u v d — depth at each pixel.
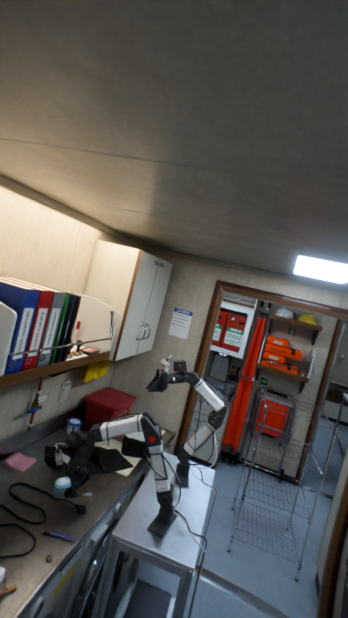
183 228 1.547
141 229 1.927
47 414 2.092
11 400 1.760
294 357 4.035
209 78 0.426
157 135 0.631
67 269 1.914
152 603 1.971
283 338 4.348
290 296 2.429
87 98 0.556
